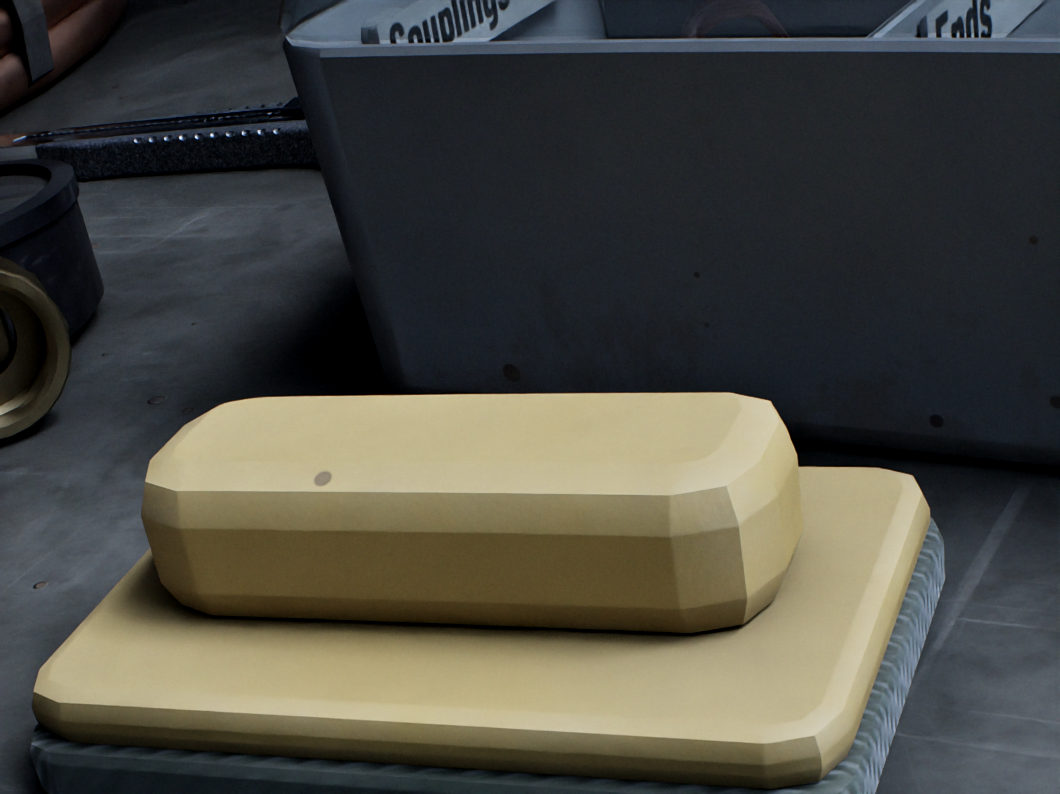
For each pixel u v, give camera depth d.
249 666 0.253
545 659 0.241
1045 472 0.290
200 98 0.546
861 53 0.261
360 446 0.250
